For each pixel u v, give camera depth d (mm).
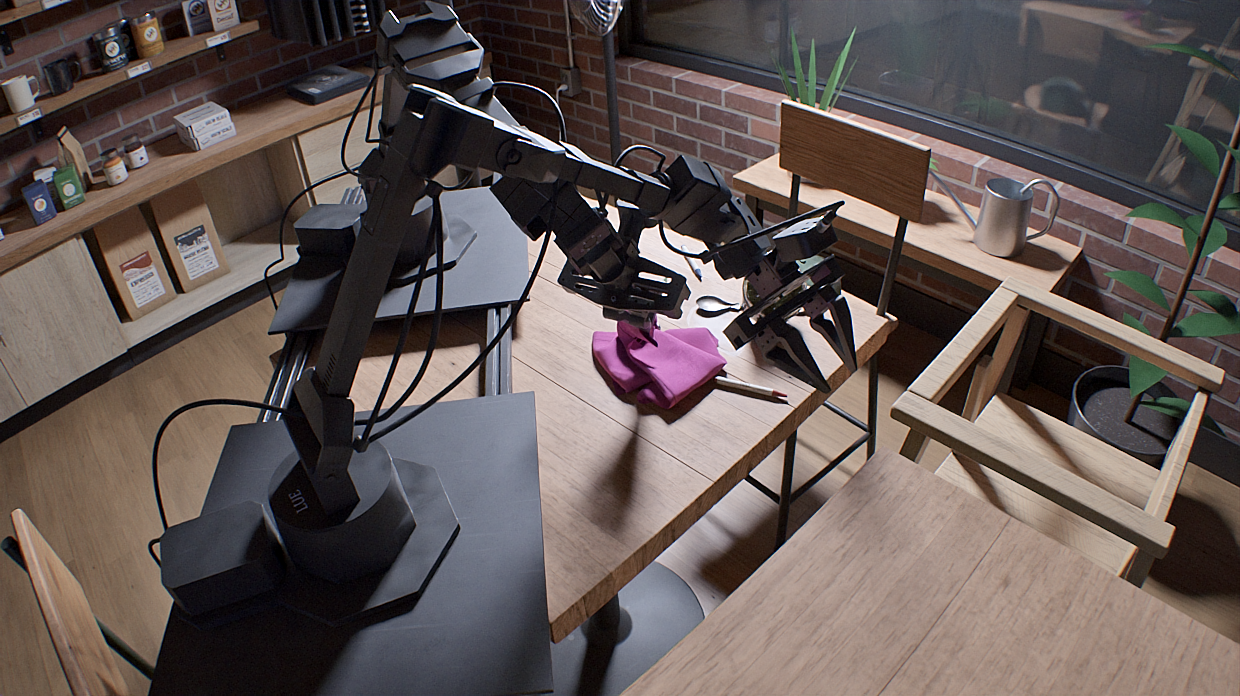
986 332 948
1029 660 430
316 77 2557
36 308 1925
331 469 609
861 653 455
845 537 532
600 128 2863
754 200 2082
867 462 590
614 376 930
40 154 2067
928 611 473
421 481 765
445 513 728
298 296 1091
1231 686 383
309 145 2400
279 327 1029
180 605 628
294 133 2324
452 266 1122
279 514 640
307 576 671
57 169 2131
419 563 680
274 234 2726
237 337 2401
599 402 912
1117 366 1550
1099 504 699
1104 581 467
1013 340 1059
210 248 2434
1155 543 649
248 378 2215
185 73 2332
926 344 2113
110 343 2152
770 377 926
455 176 2874
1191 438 777
